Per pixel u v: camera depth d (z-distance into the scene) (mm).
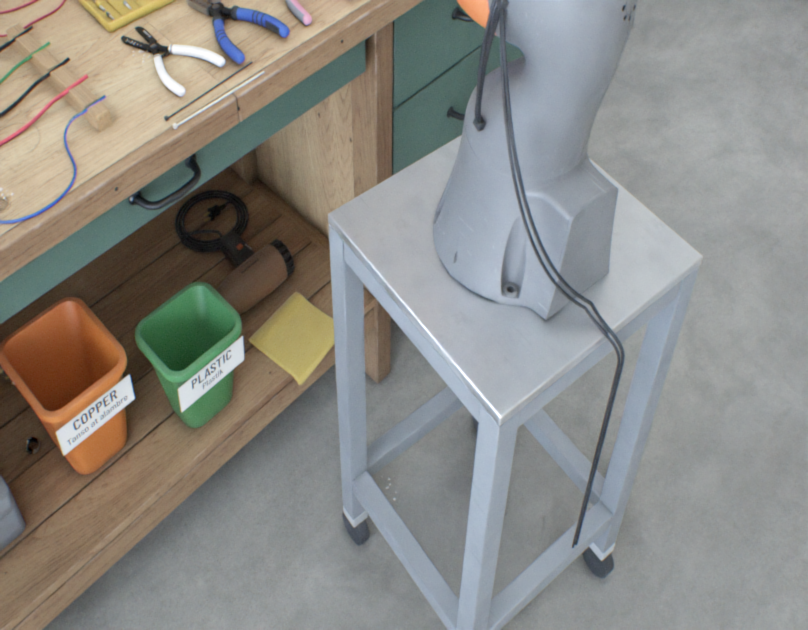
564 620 1753
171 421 1707
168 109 1236
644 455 1988
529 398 1125
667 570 1822
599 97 1061
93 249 1245
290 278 1937
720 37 2987
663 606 1775
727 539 1867
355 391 1532
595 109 1080
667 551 1848
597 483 1692
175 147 1210
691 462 1979
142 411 1720
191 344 1719
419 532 1861
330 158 1884
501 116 1095
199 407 1653
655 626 1750
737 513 1905
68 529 1566
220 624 1733
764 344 2189
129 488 1618
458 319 1191
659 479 1951
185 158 1233
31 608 1489
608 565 1764
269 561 1815
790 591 1801
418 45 1618
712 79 2844
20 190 1131
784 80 2849
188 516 1872
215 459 1726
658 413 2057
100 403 1540
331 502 1899
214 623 1734
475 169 1152
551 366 1147
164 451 1667
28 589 1498
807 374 2135
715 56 2920
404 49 1591
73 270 1234
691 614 1767
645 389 1435
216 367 1624
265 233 2019
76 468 1617
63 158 1169
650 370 1407
